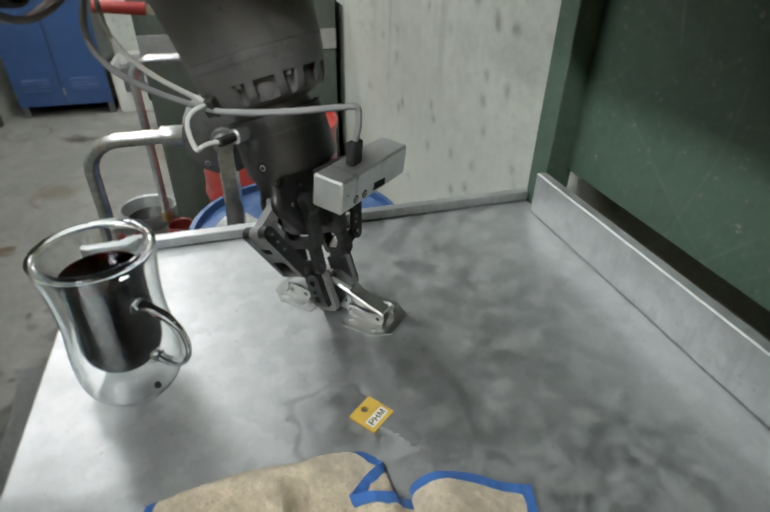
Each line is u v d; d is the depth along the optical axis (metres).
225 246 0.552
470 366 0.409
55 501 0.312
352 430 0.357
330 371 0.403
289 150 0.381
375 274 0.512
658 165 0.474
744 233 0.401
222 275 0.508
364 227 0.588
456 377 0.399
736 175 0.401
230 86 0.354
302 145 0.384
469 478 0.313
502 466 0.335
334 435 0.354
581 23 0.516
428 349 0.424
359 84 1.639
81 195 2.635
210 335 0.436
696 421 0.367
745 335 0.369
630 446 0.349
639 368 0.409
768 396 0.358
